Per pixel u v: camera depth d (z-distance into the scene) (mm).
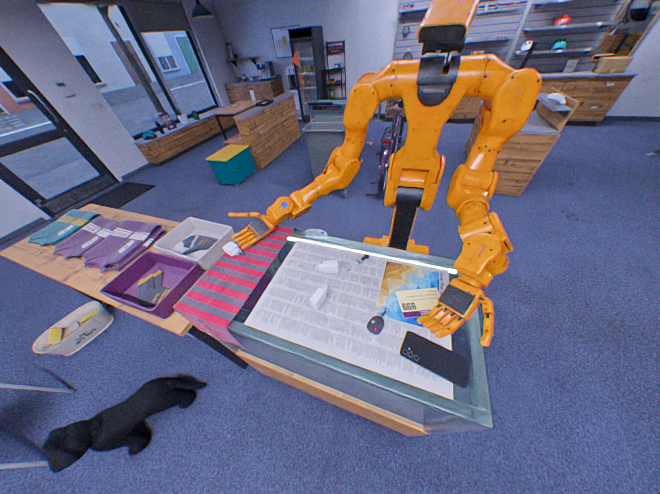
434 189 884
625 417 1124
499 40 3766
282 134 4075
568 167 2939
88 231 1400
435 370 522
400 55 4357
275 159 3979
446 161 3356
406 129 4531
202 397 1362
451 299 540
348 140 853
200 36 4701
